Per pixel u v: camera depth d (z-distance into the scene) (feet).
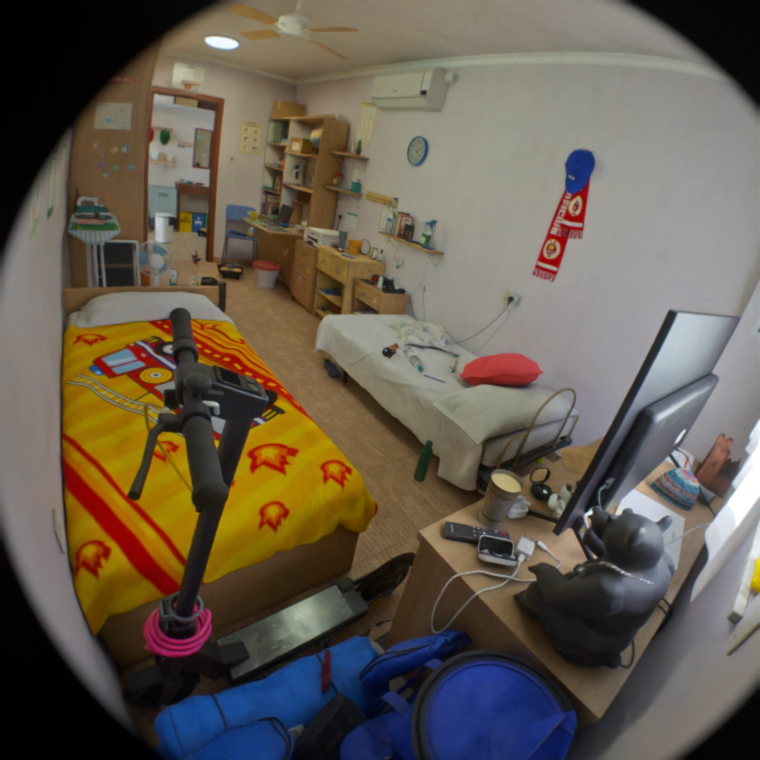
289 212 14.921
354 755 2.059
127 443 3.890
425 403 7.354
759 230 5.451
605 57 6.556
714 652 1.526
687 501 4.034
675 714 1.358
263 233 17.030
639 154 6.616
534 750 1.693
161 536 3.132
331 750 2.177
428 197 10.746
